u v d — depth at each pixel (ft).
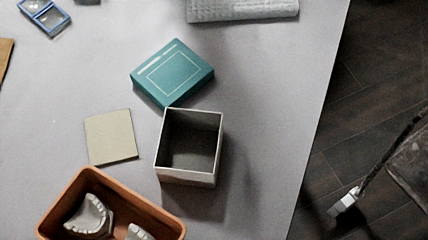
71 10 2.857
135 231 2.088
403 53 5.917
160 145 2.227
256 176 2.310
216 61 2.633
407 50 5.936
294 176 2.300
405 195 5.061
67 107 2.539
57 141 2.447
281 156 2.352
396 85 5.705
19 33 2.794
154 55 2.566
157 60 2.550
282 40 2.680
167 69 2.520
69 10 2.858
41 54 2.713
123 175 2.343
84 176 2.189
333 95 5.679
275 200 2.249
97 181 2.274
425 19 6.154
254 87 2.544
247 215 2.221
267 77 2.570
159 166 2.258
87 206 2.197
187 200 2.269
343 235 4.896
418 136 4.012
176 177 2.216
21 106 2.556
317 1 2.803
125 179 2.333
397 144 3.559
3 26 2.827
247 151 2.373
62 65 2.669
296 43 2.667
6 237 2.220
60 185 2.332
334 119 5.529
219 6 2.768
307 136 2.396
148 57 2.667
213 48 2.675
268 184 2.288
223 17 2.737
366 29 6.115
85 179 2.209
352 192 4.727
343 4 2.784
